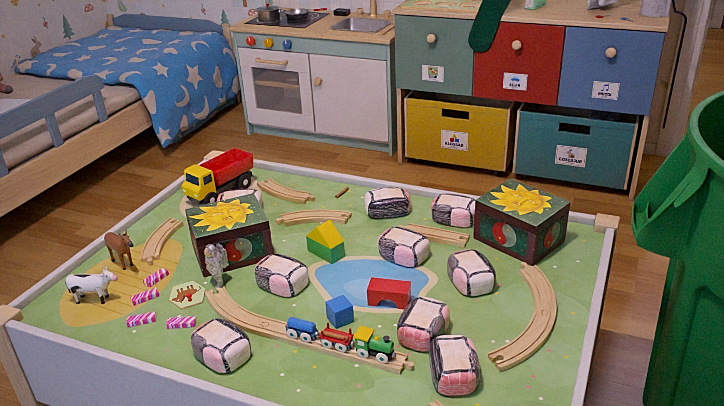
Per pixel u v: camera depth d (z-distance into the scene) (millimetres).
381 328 1220
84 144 2545
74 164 2516
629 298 1968
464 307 1261
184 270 1407
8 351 1285
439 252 1423
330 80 2787
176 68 2926
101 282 1295
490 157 2596
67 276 1307
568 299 1268
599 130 2368
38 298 1346
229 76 3242
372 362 1130
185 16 3380
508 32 2307
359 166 2788
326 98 2840
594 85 2278
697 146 1109
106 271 1294
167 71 2884
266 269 1316
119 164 2908
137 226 1571
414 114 2637
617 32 2164
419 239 1385
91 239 2386
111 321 1272
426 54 2470
